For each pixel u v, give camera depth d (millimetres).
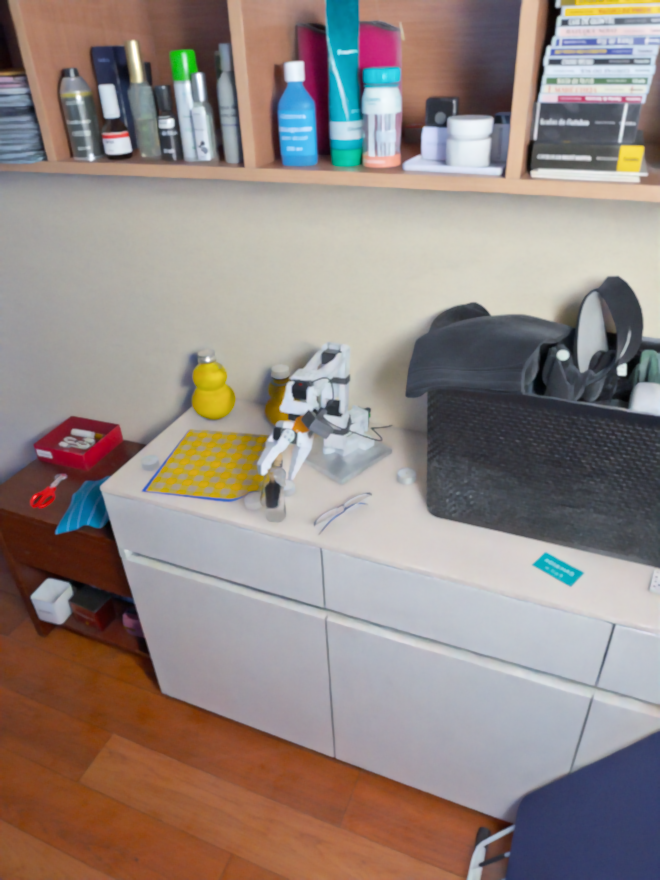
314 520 1234
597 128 801
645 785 1000
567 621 1047
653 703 1120
